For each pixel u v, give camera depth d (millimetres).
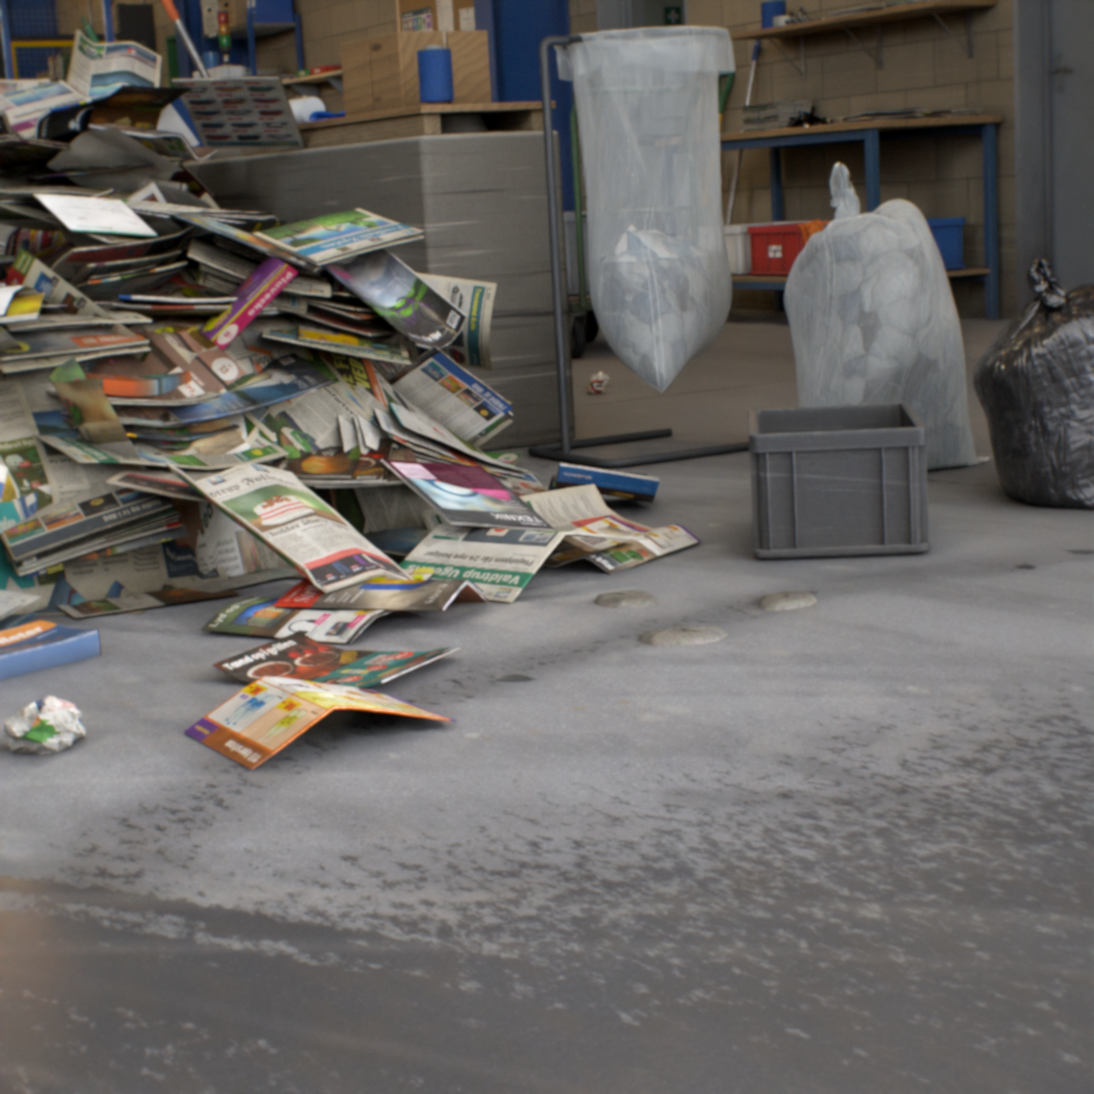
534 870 1961
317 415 3811
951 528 3689
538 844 2038
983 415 5328
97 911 1916
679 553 3594
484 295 4085
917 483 3431
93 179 5047
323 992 1688
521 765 2322
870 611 3031
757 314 9787
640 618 3073
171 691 2777
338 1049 1573
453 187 5013
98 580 3460
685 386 6531
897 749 2301
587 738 2420
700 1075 1491
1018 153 8399
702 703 2552
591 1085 1485
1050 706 2446
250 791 2280
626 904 1854
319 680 2776
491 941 1781
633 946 1751
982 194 8623
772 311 9944
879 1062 1496
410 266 5098
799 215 9758
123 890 1971
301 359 3833
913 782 2174
